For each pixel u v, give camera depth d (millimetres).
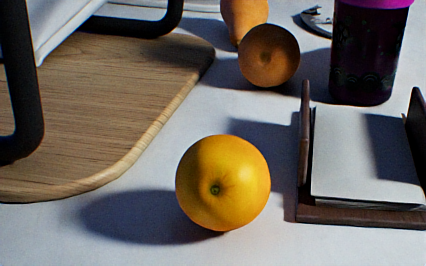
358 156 423
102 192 387
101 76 540
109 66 564
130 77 542
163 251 336
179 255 333
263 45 531
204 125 488
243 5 674
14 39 317
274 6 866
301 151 376
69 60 572
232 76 595
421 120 427
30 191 364
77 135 432
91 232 347
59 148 413
